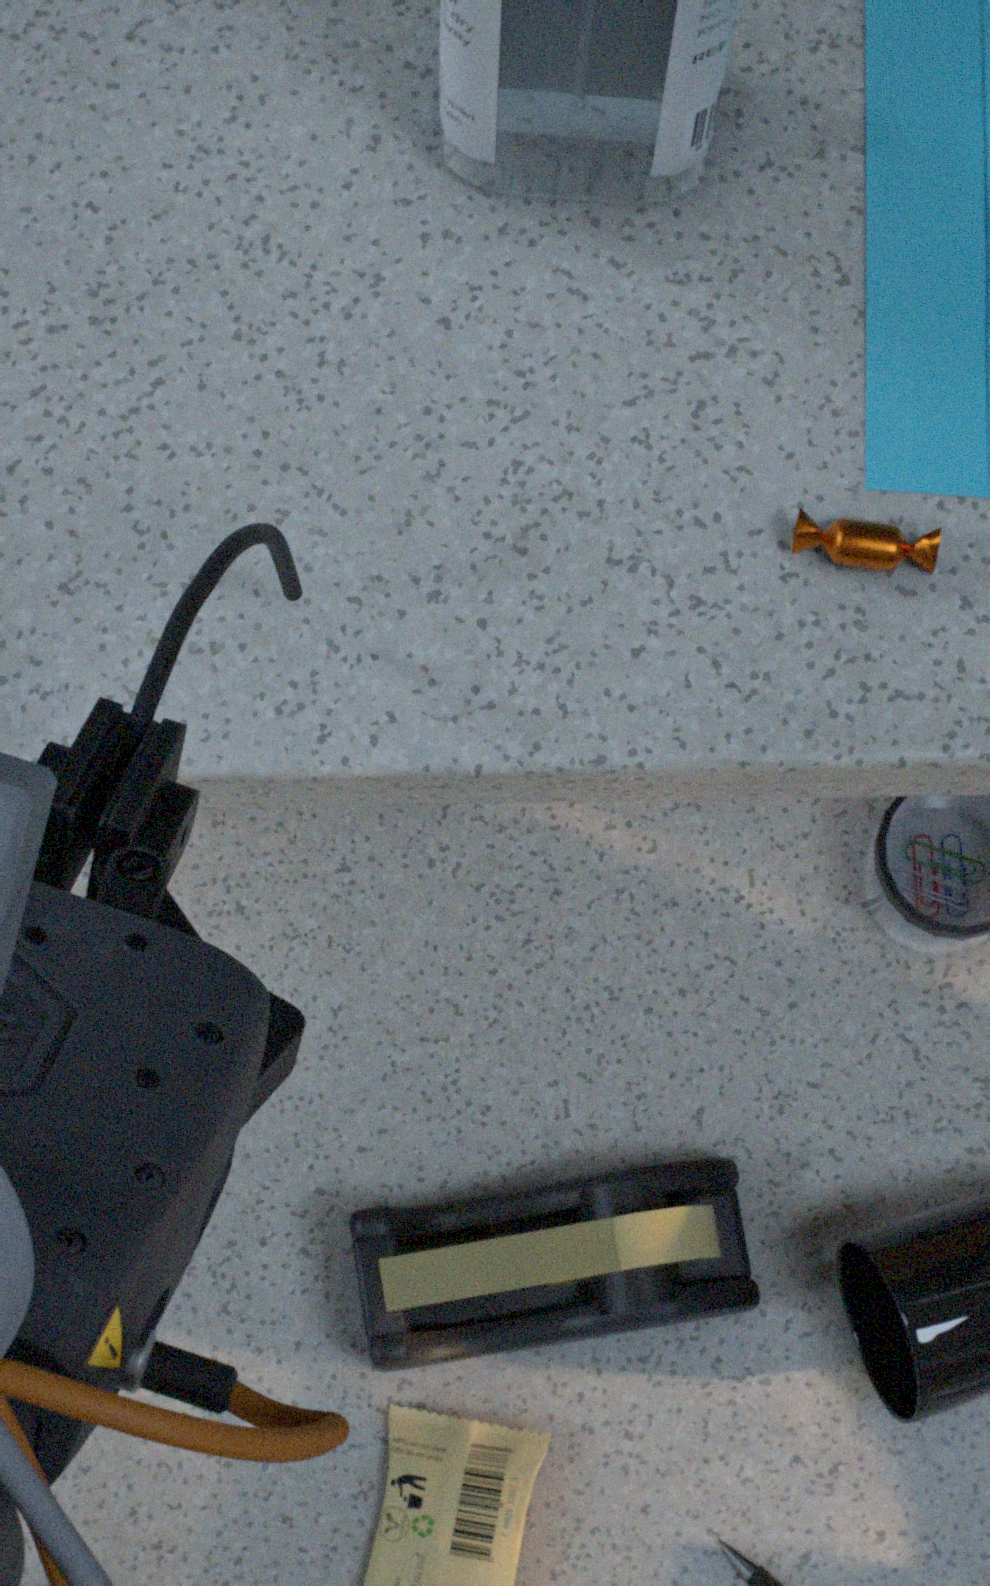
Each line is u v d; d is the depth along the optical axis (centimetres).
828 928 98.1
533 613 65.0
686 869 98.7
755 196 68.3
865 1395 93.3
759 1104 96.2
